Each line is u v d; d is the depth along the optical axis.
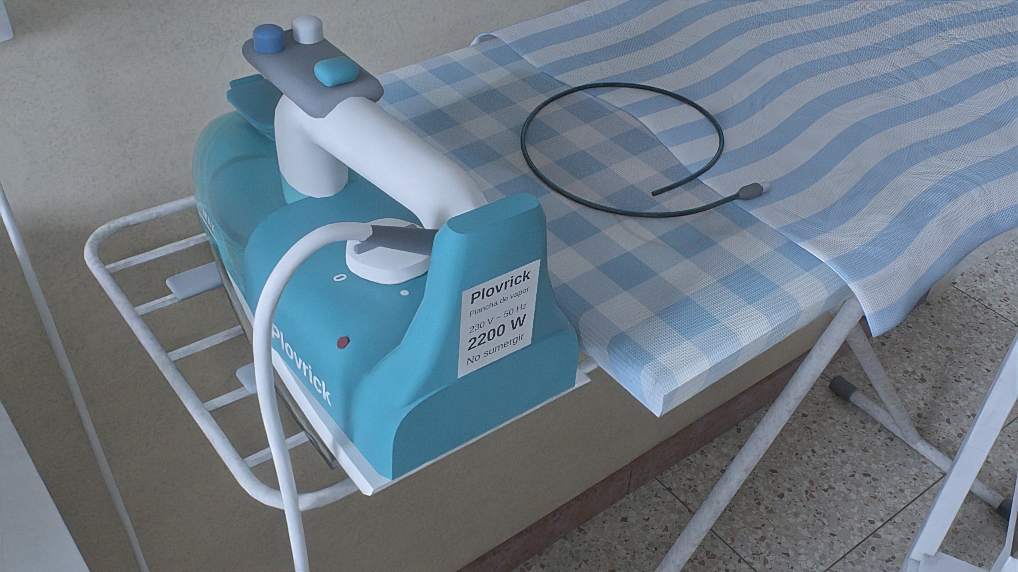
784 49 0.809
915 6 0.878
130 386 0.840
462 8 0.842
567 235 0.617
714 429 1.628
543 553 1.474
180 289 0.574
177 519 0.964
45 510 0.487
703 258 0.604
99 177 0.718
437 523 1.268
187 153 0.753
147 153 0.732
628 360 0.539
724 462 1.615
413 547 1.264
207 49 0.717
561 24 0.820
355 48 0.796
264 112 0.533
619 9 0.845
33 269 0.680
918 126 0.726
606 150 0.690
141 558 0.866
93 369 0.807
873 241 0.614
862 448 1.647
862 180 0.671
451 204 0.410
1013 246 2.072
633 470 1.521
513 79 0.760
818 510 1.550
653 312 0.566
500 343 0.436
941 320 1.892
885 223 0.629
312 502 0.473
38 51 0.644
